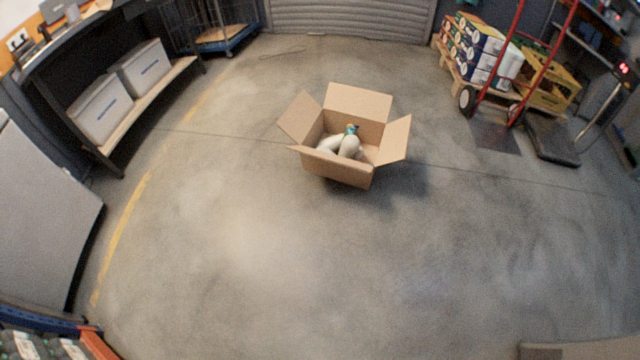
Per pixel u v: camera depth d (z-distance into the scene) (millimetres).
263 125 1159
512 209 800
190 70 1691
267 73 1508
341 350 539
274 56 1683
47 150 616
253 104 1280
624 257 430
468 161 981
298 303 641
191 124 1204
